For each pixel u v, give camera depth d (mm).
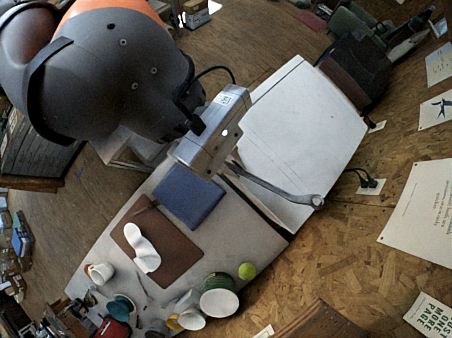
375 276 223
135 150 1369
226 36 1640
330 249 417
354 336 128
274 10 1715
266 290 494
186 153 141
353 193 509
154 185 617
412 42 501
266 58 1632
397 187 324
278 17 1703
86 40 65
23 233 1201
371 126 643
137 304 576
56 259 1376
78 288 561
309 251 493
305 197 246
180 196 612
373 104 805
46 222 1407
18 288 974
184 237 606
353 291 244
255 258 611
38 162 976
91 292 565
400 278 164
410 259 170
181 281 594
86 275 572
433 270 103
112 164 768
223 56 1615
